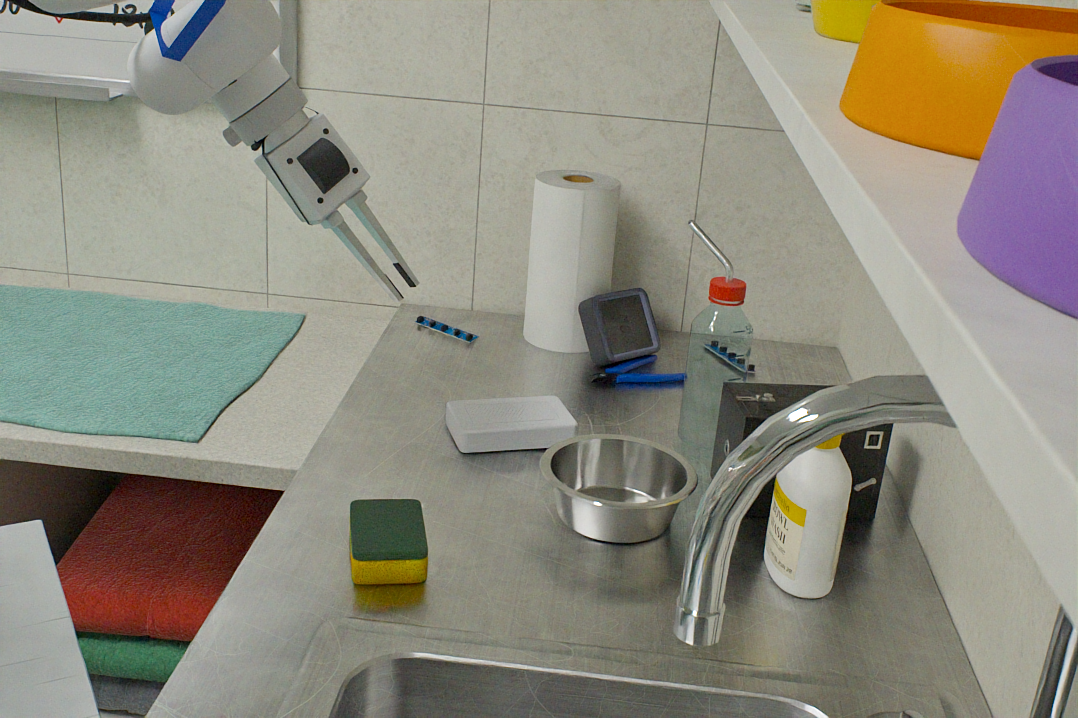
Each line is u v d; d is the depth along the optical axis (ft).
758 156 5.155
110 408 4.437
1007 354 0.883
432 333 5.182
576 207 4.846
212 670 2.899
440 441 4.183
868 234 1.309
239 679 2.874
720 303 4.116
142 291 5.663
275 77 3.674
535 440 4.157
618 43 5.043
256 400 4.629
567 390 4.696
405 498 3.778
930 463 3.739
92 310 5.372
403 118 5.246
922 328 1.045
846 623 3.293
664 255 5.353
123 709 4.785
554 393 4.658
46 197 5.540
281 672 2.911
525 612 3.230
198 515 5.217
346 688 2.887
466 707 3.038
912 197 1.361
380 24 5.111
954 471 3.483
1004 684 2.908
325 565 3.377
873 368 4.660
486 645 3.063
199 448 4.212
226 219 5.493
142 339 5.101
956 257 1.130
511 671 2.995
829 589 3.403
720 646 3.147
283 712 2.753
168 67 3.353
